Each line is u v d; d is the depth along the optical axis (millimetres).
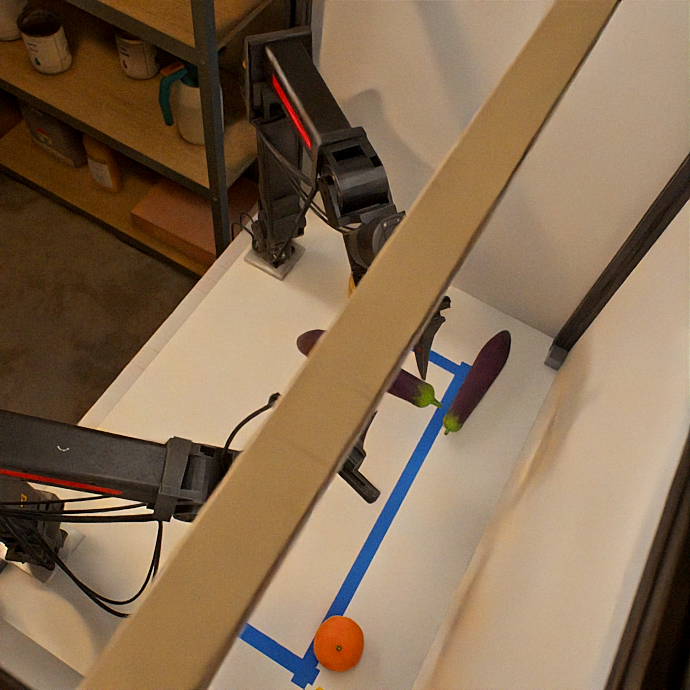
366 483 777
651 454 490
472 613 814
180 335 1186
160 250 2209
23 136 2385
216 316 1211
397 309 316
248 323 1210
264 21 1799
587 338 1084
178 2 1482
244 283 1249
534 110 390
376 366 301
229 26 1460
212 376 1154
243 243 1296
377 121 1080
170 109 1732
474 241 343
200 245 2134
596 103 869
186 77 1682
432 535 1059
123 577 988
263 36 875
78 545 1000
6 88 1930
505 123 382
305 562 1022
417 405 862
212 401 1132
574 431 798
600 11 440
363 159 797
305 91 844
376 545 1044
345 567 1024
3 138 2373
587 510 573
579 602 472
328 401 291
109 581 984
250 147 1866
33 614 954
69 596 969
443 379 1192
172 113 1754
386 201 835
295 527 264
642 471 490
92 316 2207
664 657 269
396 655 972
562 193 1001
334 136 809
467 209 349
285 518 265
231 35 1460
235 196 2241
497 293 1241
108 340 2171
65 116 1880
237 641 961
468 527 1070
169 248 2216
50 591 970
